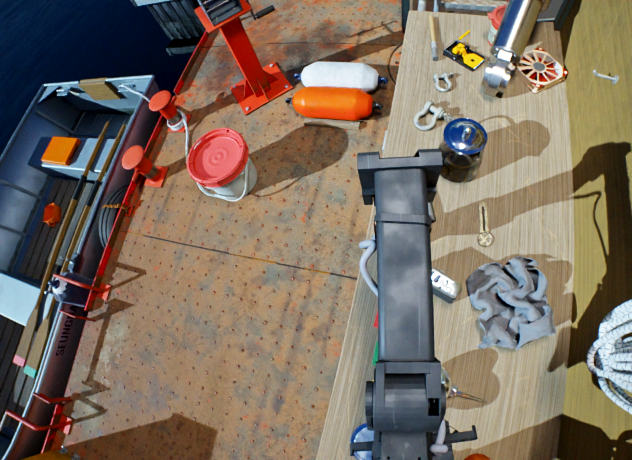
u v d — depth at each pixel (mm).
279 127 1955
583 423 516
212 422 1500
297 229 1727
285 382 1501
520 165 775
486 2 1014
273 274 1676
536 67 827
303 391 1474
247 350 1581
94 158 2606
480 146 681
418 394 287
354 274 1600
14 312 2313
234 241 1775
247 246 1751
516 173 771
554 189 740
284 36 2218
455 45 925
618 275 506
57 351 2023
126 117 3158
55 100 2974
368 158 342
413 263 316
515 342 629
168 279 1782
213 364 1591
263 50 2210
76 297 1840
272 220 1770
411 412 283
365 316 738
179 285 1758
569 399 580
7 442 2168
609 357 383
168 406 1561
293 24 2246
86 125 3199
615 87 574
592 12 689
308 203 1761
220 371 1573
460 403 644
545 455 577
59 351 2048
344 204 1721
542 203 736
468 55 897
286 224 1747
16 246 2821
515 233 728
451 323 698
